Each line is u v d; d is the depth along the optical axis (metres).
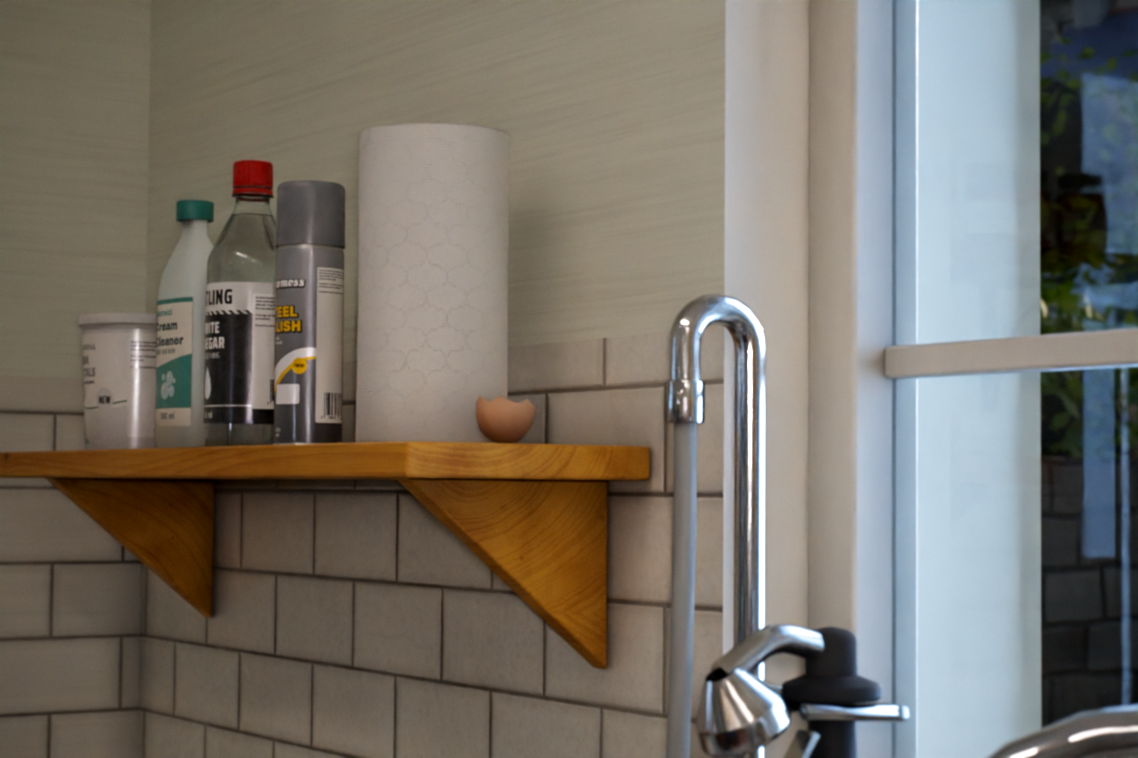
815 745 1.165
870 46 1.486
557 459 1.489
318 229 1.745
